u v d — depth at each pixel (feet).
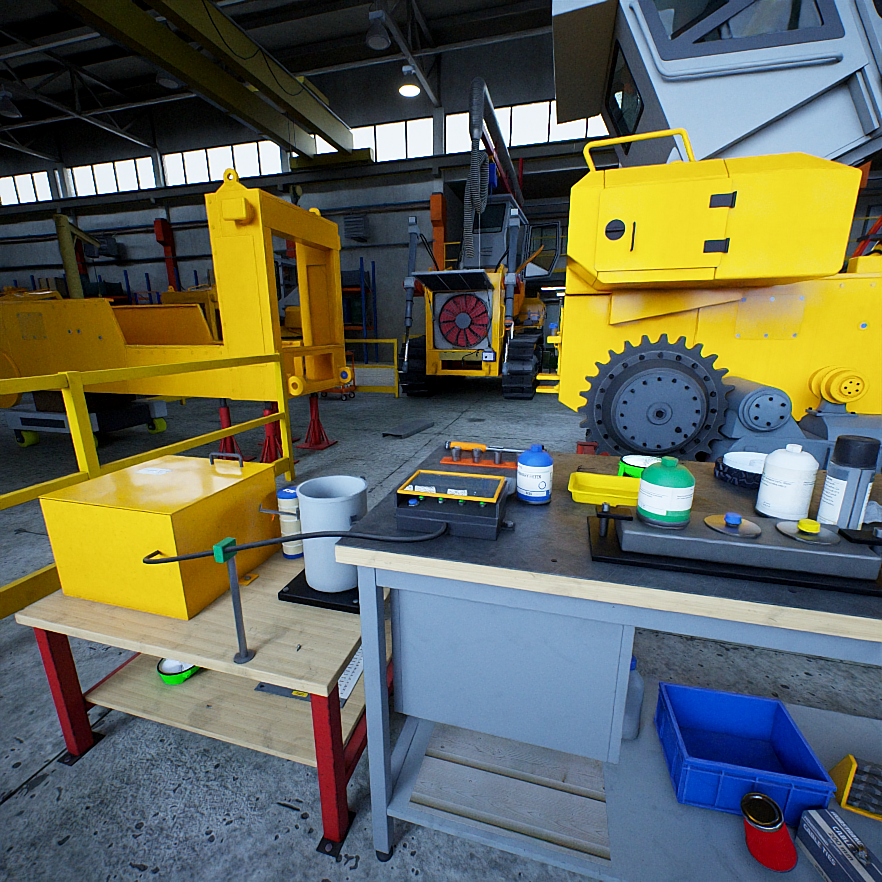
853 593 2.261
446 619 3.114
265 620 3.945
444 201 50.654
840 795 3.438
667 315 9.629
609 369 8.984
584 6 8.266
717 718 4.006
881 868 2.800
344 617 3.977
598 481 3.753
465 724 3.300
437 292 25.515
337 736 3.538
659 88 8.336
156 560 3.431
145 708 4.391
